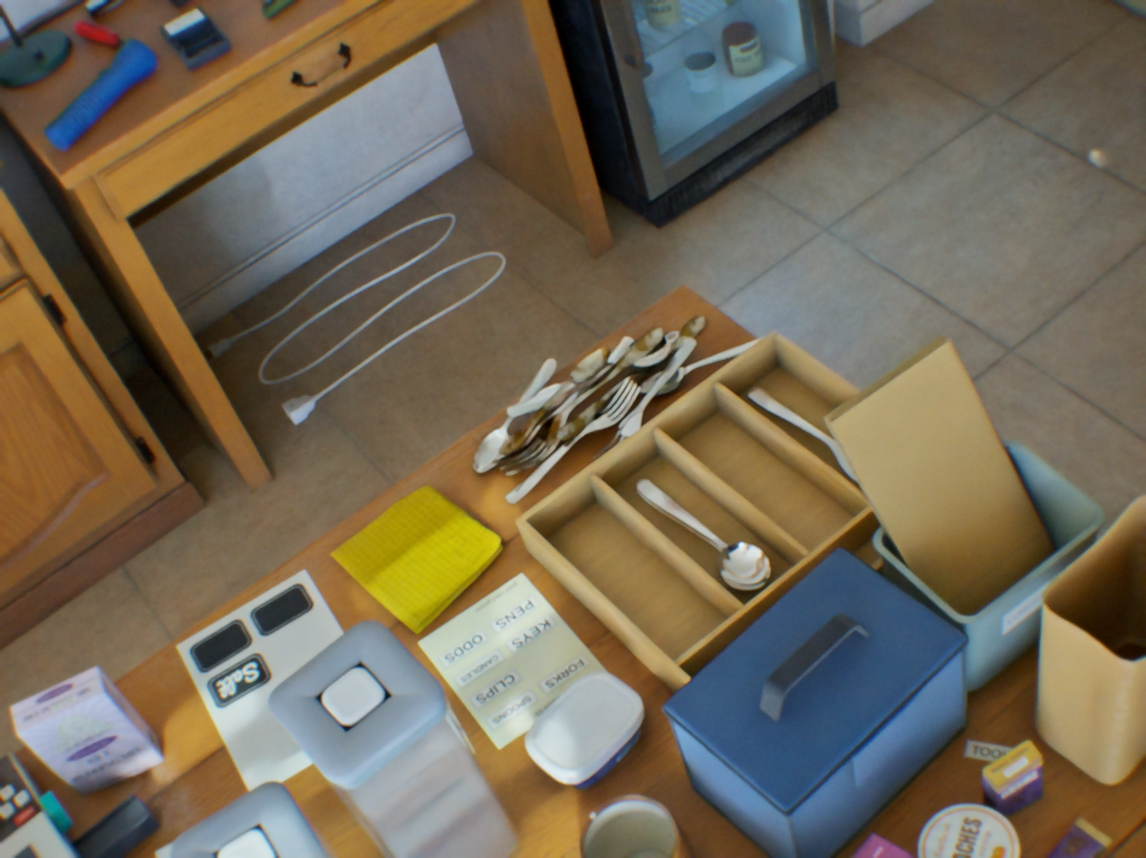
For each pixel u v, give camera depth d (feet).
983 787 3.807
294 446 8.852
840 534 4.389
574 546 4.750
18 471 7.715
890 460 3.980
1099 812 3.804
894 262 8.731
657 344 5.098
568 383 5.061
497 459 5.018
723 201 9.403
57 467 7.854
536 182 9.599
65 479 7.928
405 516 4.950
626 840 3.996
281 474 8.728
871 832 3.926
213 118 7.105
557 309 9.102
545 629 4.586
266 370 9.337
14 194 8.430
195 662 4.804
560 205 9.495
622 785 4.189
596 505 4.837
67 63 7.457
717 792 3.890
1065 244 8.522
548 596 4.670
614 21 8.164
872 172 9.278
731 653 3.835
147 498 8.417
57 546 8.127
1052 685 3.709
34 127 7.123
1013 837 3.668
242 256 9.643
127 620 8.269
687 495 4.781
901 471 3.992
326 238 9.932
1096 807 3.816
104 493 8.129
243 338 9.584
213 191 9.242
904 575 3.923
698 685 3.796
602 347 5.314
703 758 3.804
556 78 8.322
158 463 8.329
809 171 9.411
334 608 4.827
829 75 9.450
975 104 9.490
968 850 3.676
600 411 5.039
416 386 8.946
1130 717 3.552
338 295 9.643
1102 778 3.801
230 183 9.284
